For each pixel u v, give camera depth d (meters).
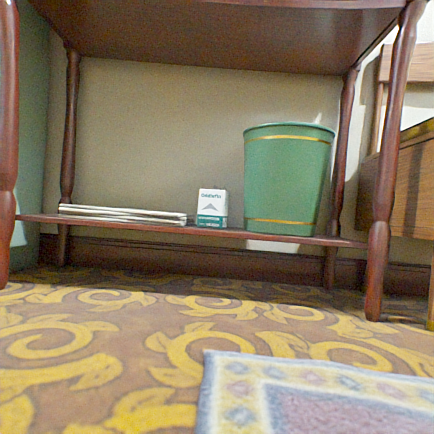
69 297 0.681
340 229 0.945
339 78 0.980
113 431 0.297
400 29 0.673
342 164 0.936
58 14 0.769
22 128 0.866
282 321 0.634
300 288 0.942
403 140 0.772
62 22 0.799
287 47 0.813
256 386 0.379
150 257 0.991
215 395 0.354
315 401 0.360
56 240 0.999
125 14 0.735
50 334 0.492
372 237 0.682
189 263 0.989
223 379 0.389
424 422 0.355
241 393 0.362
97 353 0.441
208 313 0.642
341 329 0.619
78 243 0.994
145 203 1.002
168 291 0.784
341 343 0.549
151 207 1.002
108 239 1.000
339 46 0.794
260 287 0.908
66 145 0.949
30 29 0.885
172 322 0.577
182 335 0.523
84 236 1.002
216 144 0.993
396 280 0.978
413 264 0.984
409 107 0.979
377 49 0.976
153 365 0.419
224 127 0.991
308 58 0.860
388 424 0.339
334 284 0.982
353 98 0.934
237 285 0.908
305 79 0.982
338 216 0.944
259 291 0.860
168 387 0.372
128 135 0.997
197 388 0.374
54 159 1.004
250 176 0.771
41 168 0.966
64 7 0.740
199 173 0.996
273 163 0.723
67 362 0.412
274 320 0.635
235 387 0.373
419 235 0.668
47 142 1.003
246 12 0.689
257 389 0.373
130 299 0.697
